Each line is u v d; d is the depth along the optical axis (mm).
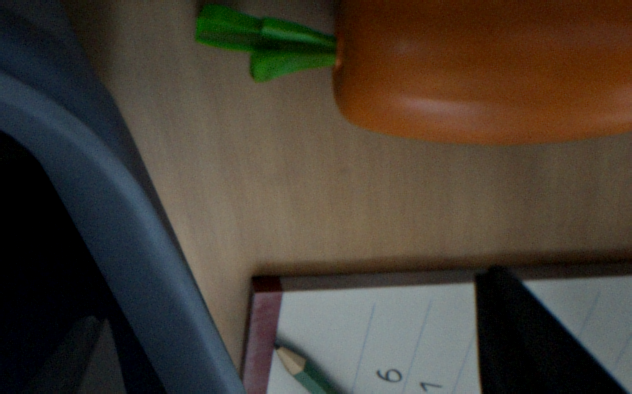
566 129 224
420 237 299
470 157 278
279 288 301
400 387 338
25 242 242
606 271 309
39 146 106
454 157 278
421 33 213
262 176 277
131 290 125
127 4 237
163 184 277
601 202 294
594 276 308
